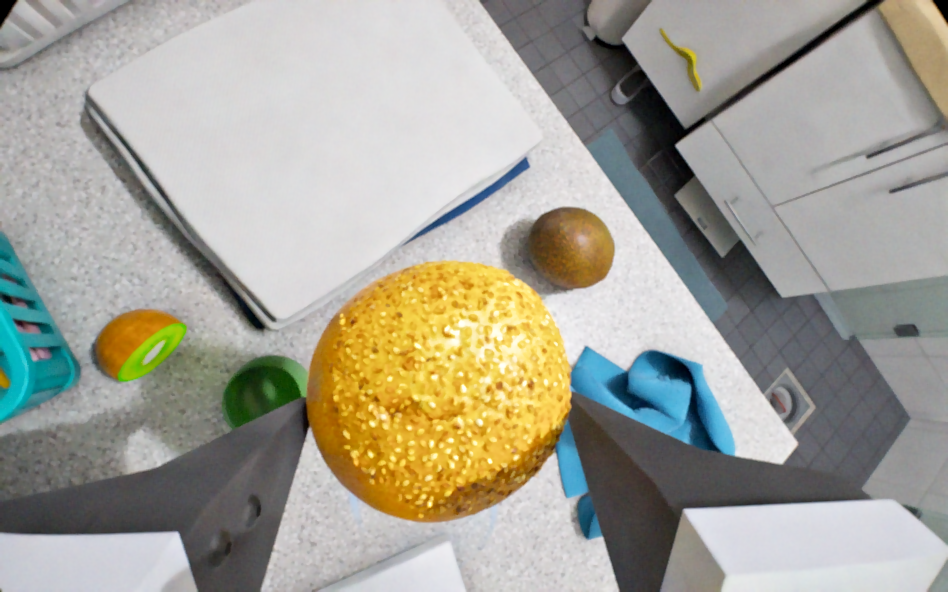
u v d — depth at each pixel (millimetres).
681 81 1270
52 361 284
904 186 870
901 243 977
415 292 107
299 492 345
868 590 60
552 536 393
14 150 322
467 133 364
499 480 103
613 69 1562
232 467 80
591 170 446
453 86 365
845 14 891
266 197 318
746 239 1300
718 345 461
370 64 351
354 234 333
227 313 346
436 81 362
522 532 386
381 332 102
